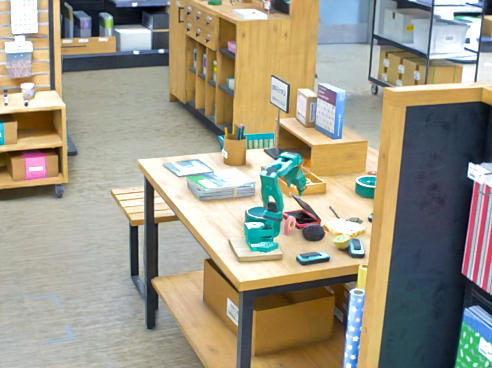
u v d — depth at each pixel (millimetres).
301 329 3112
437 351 2300
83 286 4028
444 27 6770
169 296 3459
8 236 4520
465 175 2128
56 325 3678
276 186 2594
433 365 2312
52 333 3613
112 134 6262
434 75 6932
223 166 3412
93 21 8449
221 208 3001
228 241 2743
